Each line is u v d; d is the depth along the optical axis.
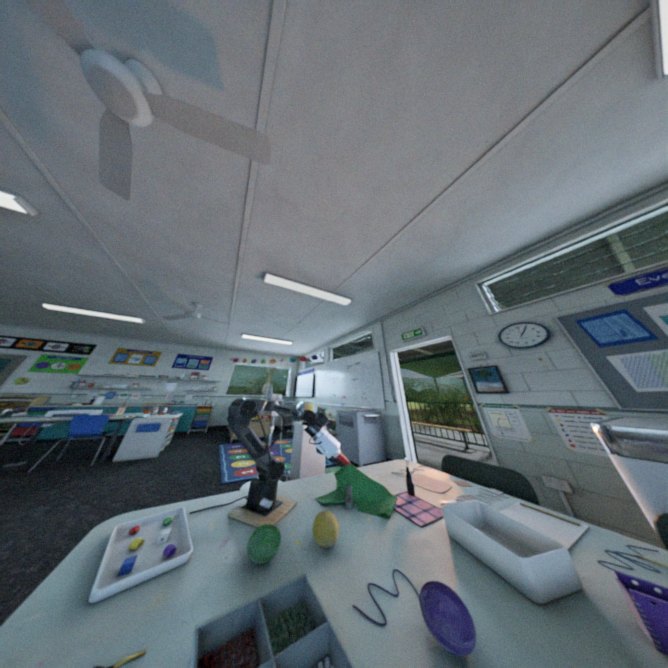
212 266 2.019
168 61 0.779
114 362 4.324
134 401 4.207
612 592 0.324
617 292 1.235
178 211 1.418
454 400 6.131
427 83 0.821
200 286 2.397
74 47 0.639
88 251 1.836
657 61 0.750
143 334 4.390
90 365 4.120
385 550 0.404
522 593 0.318
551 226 1.484
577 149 1.028
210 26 0.703
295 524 0.481
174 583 0.325
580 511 1.143
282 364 6.270
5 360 4.148
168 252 1.831
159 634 0.256
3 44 0.747
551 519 0.516
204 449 2.910
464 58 0.760
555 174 1.143
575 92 0.838
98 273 2.173
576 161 1.079
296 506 0.559
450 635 0.239
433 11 0.669
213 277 2.208
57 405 3.368
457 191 1.247
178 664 0.228
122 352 4.465
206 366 5.174
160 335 4.442
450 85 0.826
